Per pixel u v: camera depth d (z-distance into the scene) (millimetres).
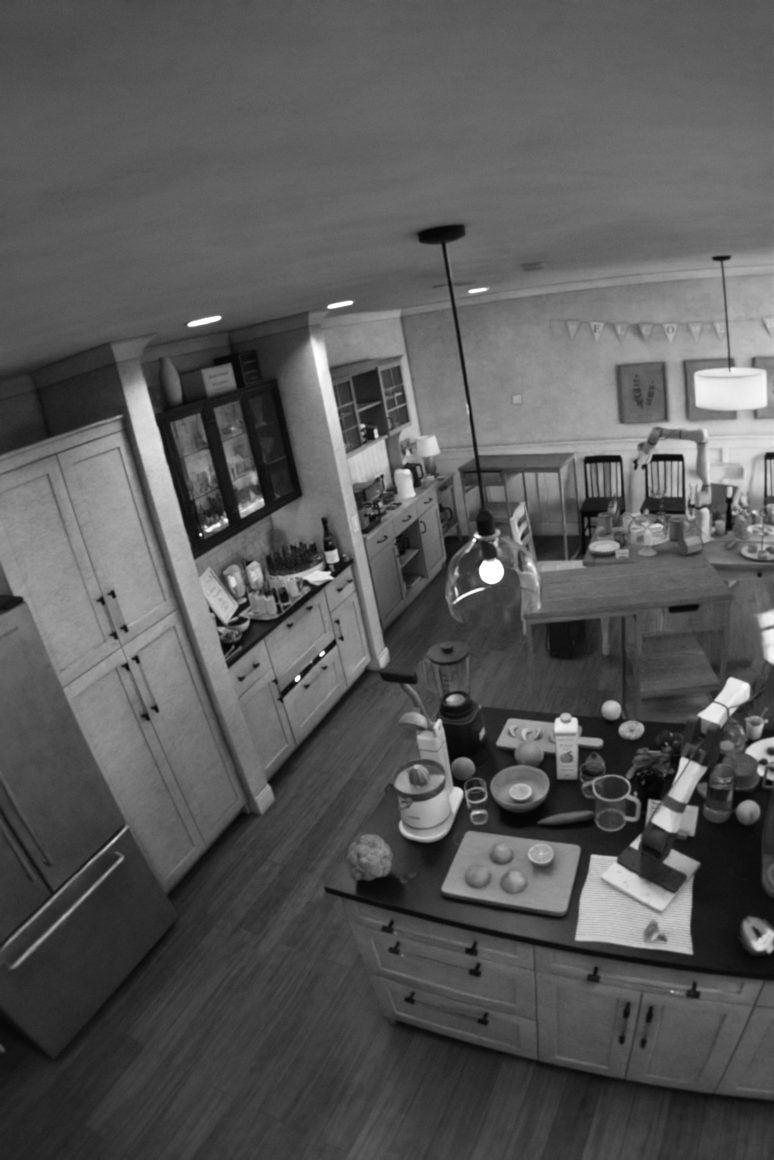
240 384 3834
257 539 4416
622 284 5274
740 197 1154
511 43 379
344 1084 1920
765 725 3255
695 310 5090
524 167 807
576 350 5746
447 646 2134
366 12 309
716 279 4884
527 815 1892
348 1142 1703
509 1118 1700
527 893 1587
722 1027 1361
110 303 1350
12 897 1944
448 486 6681
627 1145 1509
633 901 1500
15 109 315
